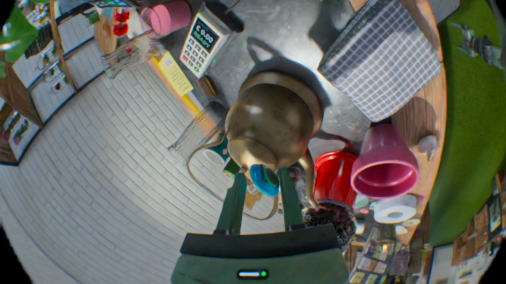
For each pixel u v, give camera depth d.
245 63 0.358
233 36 0.293
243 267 0.076
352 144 0.373
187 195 1.230
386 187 0.279
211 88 0.455
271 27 0.276
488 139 0.430
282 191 0.157
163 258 0.913
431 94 0.195
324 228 0.094
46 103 0.491
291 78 0.316
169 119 1.260
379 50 0.167
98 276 0.459
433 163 0.268
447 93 0.662
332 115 0.348
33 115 0.343
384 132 0.267
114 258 0.638
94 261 0.503
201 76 0.446
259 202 1.778
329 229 0.092
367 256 0.512
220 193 1.458
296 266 0.072
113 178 0.843
